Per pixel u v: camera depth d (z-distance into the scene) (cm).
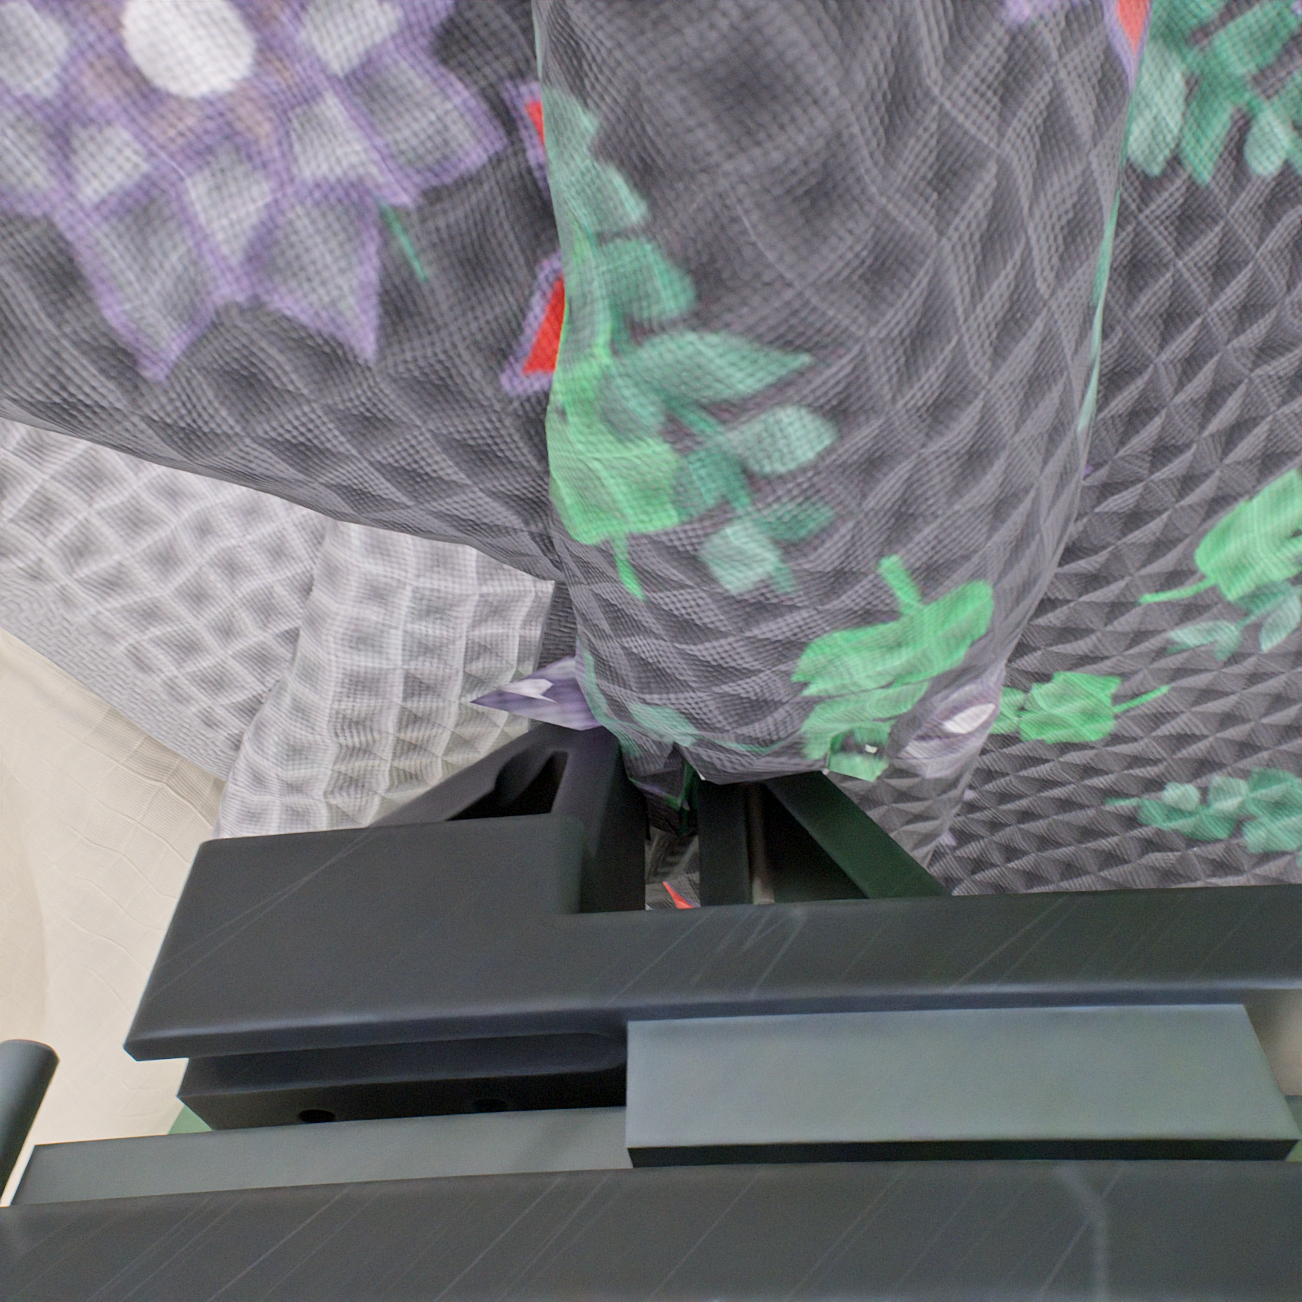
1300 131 10.0
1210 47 9.5
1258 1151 6.6
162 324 8.1
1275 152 10.1
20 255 7.8
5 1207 6.8
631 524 8.2
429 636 12.1
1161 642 14.0
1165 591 13.3
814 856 11.1
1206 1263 5.8
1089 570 13.0
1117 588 13.2
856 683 9.6
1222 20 9.4
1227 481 12.3
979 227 6.9
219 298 8.0
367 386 8.5
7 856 18.4
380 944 7.7
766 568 8.1
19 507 11.5
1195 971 6.9
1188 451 11.9
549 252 8.2
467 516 9.7
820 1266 6.0
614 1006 7.2
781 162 6.1
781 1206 6.2
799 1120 6.8
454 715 13.3
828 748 10.7
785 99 6.0
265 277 7.9
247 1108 8.4
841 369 7.0
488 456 9.0
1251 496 12.5
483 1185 6.5
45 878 15.9
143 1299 6.3
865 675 9.5
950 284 7.0
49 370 8.2
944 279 6.9
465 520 9.7
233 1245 6.5
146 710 14.2
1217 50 9.5
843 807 11.1
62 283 7.9
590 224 6.8
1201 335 11.0
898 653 9.3
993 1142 6.6
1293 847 16.2
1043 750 16.4
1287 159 10.2
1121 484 12.1
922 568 8.5
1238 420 11.8
